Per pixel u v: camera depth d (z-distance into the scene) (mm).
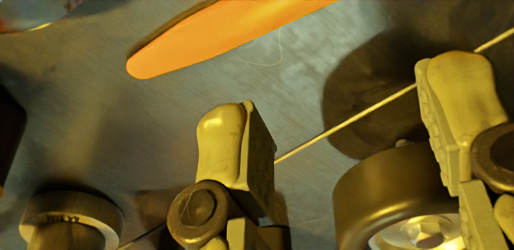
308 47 155
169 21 148
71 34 152
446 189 142
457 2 143
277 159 202
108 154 198
